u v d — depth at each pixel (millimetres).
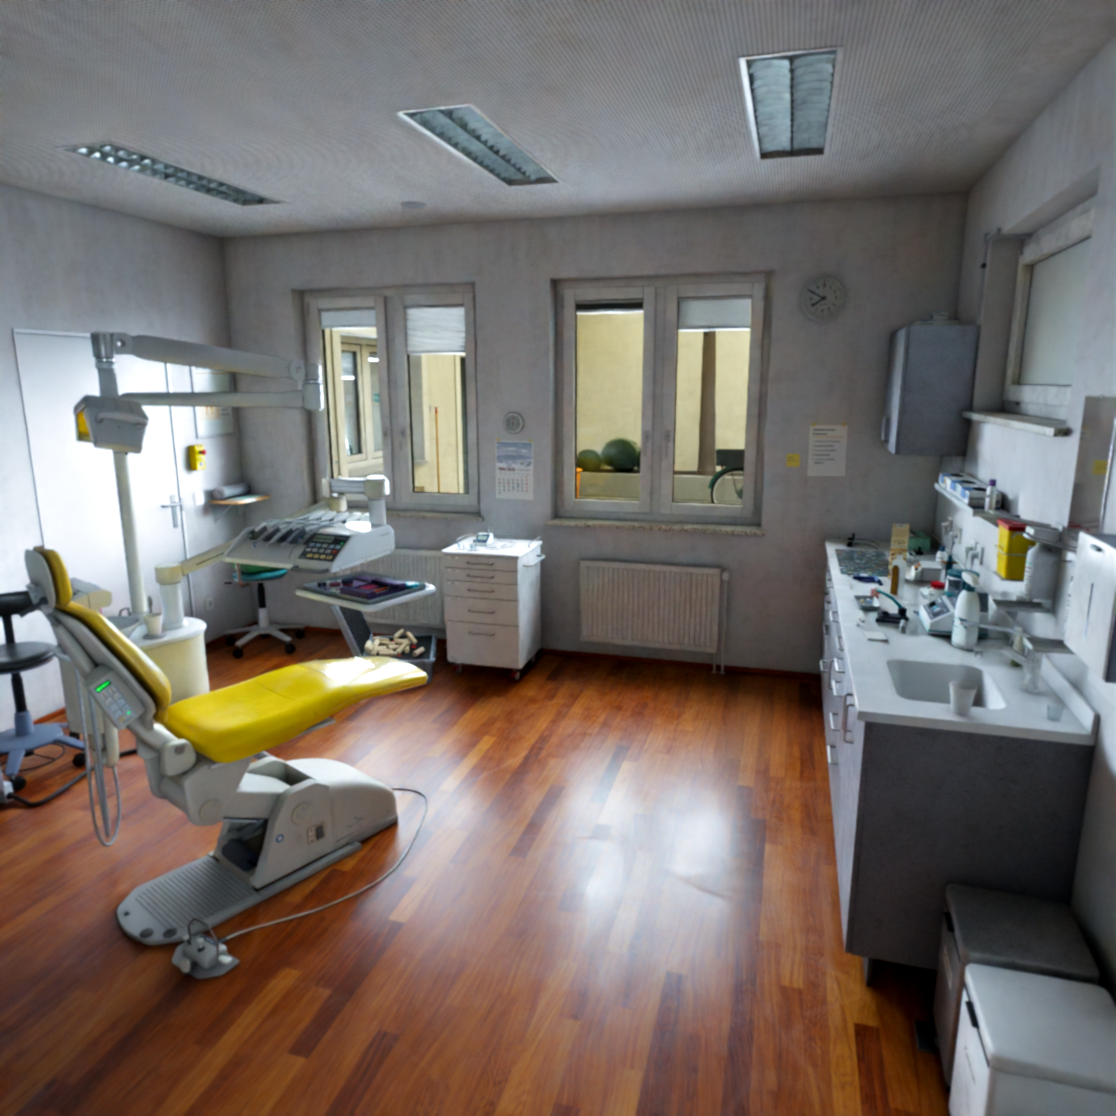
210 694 3011
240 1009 2385
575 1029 2308
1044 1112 1682
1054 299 3209
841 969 2539
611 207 4597
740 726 4324
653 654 5291
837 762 3160
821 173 3855
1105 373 2228
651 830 3327
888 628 3056
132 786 3702
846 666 3017
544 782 3727
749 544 4963
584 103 2872
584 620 5277
